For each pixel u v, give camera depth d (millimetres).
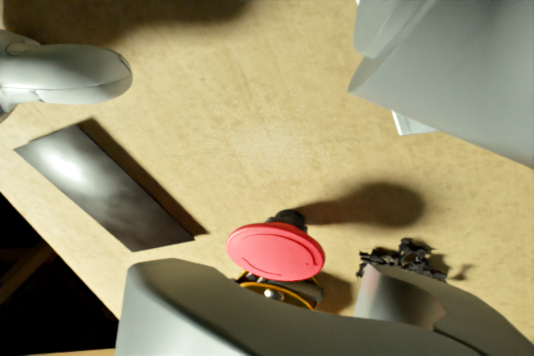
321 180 314
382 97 114
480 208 300
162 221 370
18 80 237
